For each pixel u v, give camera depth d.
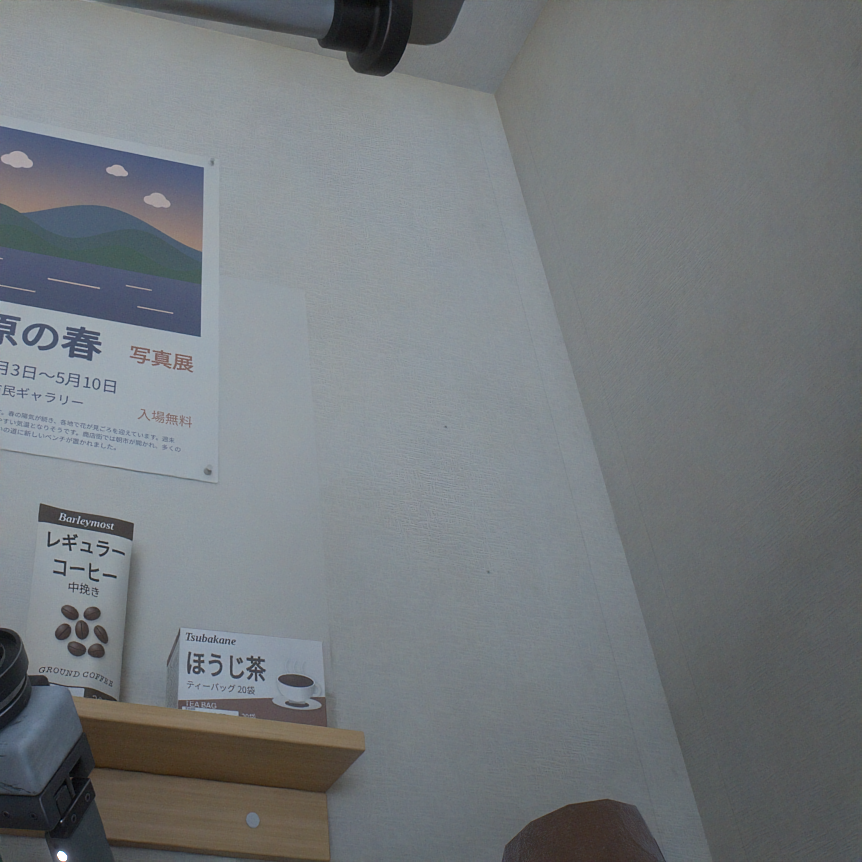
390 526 1.220
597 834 0.899
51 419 1.200
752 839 1.006
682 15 1.382
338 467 1.258
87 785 0.596
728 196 1.223
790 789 0.975
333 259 1.498
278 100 1.720
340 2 0.394
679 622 1.162
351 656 1.100
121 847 0.926
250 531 1.170
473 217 1.641
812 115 1.119
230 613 1.098
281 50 1.819
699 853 1.051
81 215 1.428
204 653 0.966
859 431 0.980
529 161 1.712
